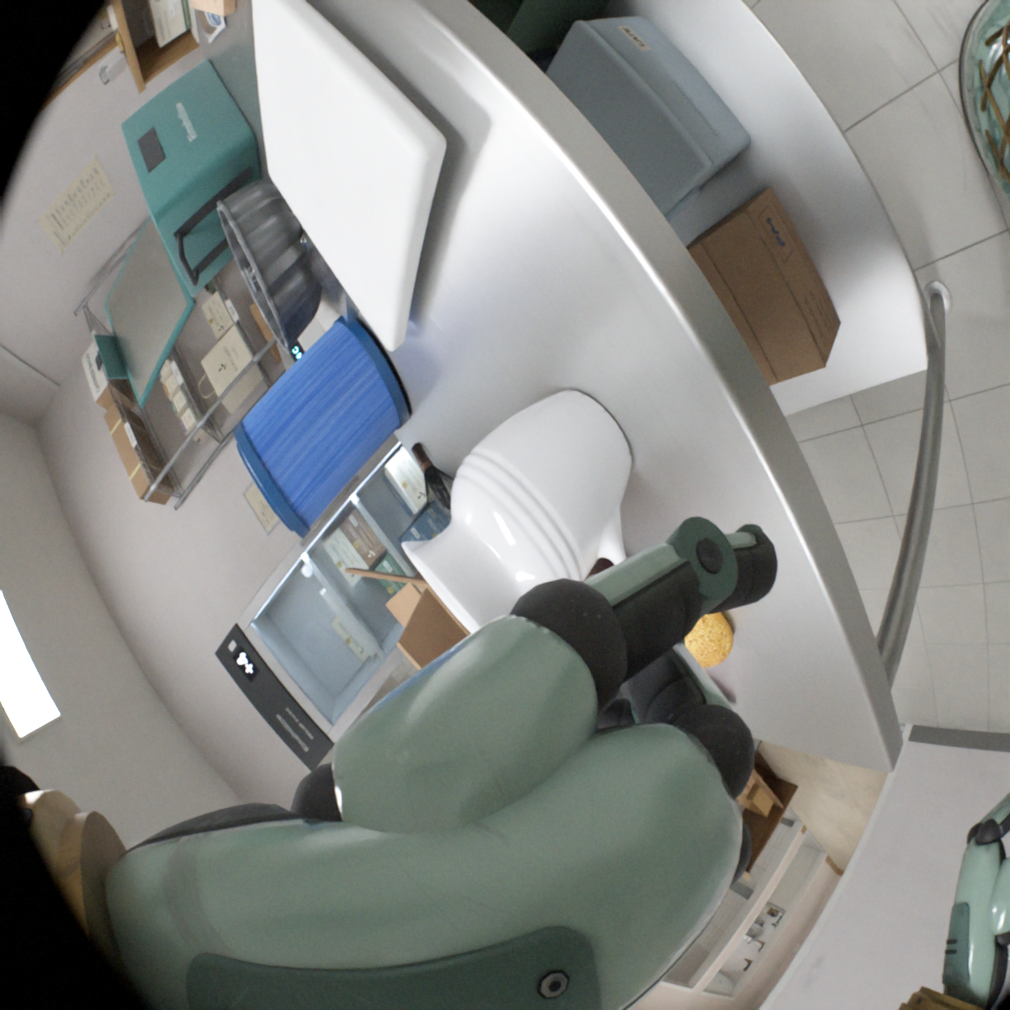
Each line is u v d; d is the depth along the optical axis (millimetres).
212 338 1920
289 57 205
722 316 225
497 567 262
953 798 1062
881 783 2031
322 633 2034
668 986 2761
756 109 574
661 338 231
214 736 1686
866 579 1334
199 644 1735
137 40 588
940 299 650
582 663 54
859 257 612
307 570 1714
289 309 505
